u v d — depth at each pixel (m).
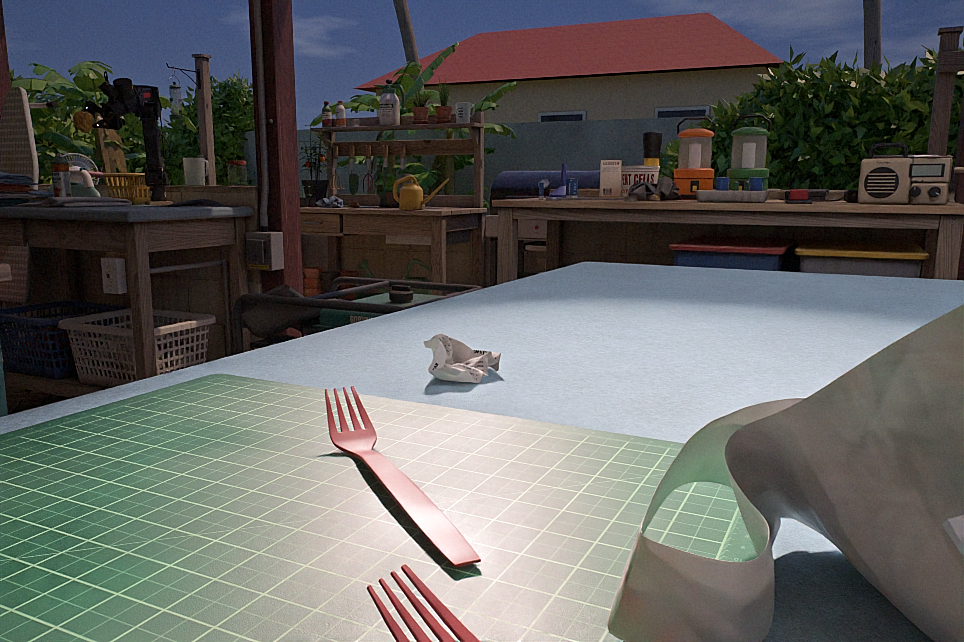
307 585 0.309
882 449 0.264
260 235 3.060
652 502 0.292
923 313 0.980
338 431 0.499
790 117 9.251
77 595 0.301
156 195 3.201
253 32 3.010
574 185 2.171
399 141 4.738
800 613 0.296
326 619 0.285
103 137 9.751
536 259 4.501
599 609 0.292
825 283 1.270
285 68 3.045
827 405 0.282
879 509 0.266
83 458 0.450
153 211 2.688
